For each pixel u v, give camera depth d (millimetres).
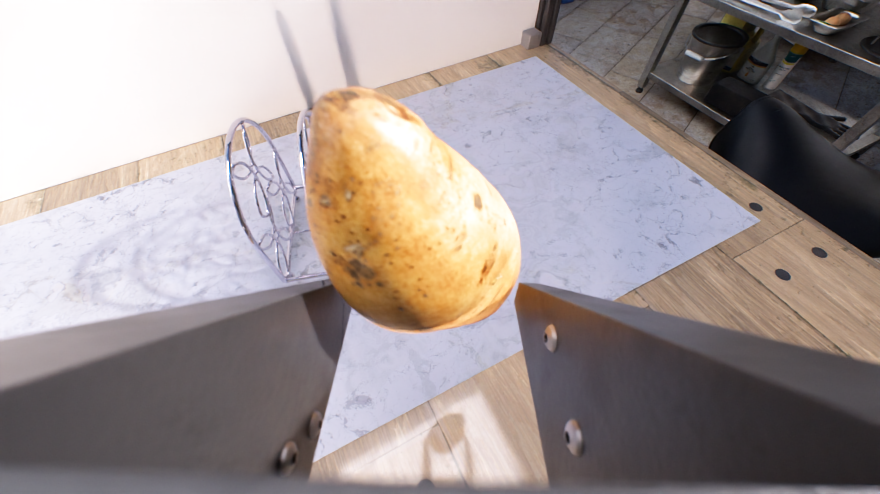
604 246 418
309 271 414
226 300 63
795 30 1220
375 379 340
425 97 609
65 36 410
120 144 519
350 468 301
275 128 579
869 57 1105
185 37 461
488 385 335
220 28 470
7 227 474
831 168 692
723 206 445
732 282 386
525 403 324
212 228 458
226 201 485
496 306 110
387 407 325
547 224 440
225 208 478
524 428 313
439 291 75
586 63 2043
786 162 699
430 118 574
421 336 363
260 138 566
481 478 293
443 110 586
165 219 471
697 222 432
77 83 446
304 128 339
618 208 450
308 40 529
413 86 634
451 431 314
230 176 298
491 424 316
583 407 62
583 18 2368
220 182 507
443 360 348
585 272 398
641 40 2169
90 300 403
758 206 445
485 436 310
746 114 752
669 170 485
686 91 1644
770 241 415
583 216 445
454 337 361
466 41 648
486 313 104
